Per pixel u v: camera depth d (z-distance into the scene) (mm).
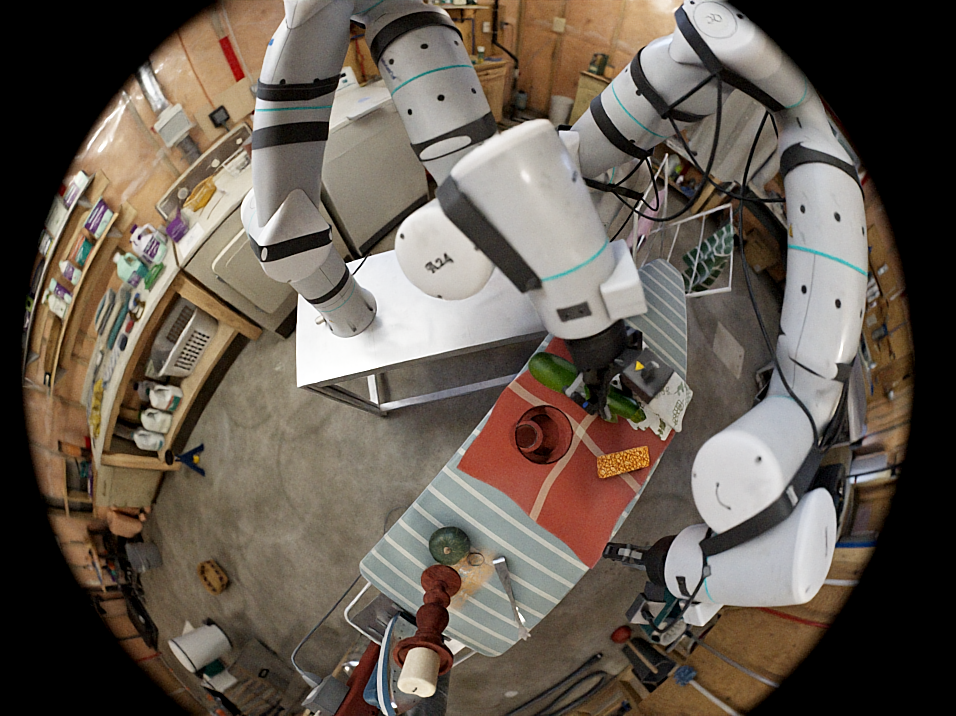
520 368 1434
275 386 1412
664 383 223
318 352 666
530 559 416
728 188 1372
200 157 645
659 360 233
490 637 363
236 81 495
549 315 246
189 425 1323
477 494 455
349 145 962
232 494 1205
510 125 2219
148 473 973
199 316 1080
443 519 442
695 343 1473
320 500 1231
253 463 1274
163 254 723
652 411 478
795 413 115
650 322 550
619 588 1057
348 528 1192
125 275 585
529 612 380
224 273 832
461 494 455
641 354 245
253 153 192
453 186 188
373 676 247
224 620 856
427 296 708
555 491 453
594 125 244
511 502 450
